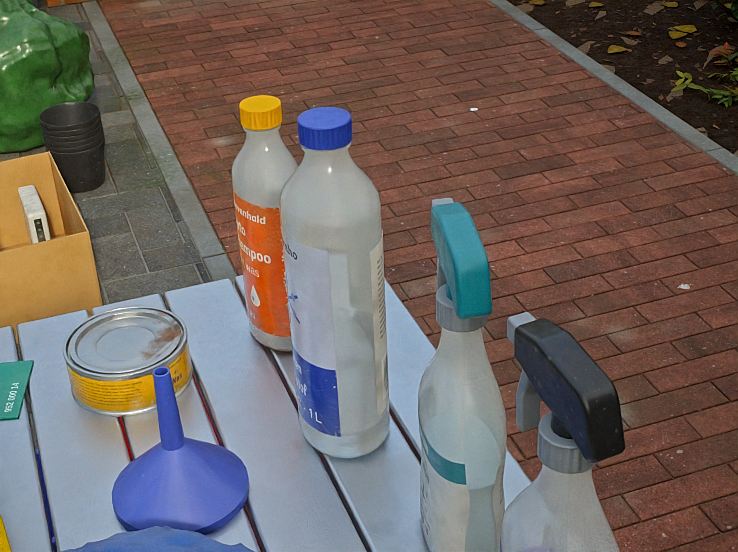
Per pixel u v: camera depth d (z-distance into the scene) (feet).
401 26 12.870
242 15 13.387
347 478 3.119
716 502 6.339
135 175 10.006
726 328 7.726
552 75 11.516
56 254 7.688
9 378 3.550
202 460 3.010
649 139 10.207
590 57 11.912
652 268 8.400
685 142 10.130
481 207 9.277
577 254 8.604
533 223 9.026
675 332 7.711
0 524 2.833
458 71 11.698
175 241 9.006
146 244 8.981
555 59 11.868
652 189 9.442
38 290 7.759
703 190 9.378
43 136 9.572
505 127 10.541
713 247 8.613
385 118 10.806
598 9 13.114
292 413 3.364
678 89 11.044
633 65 11.655
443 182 9.670
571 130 10.419
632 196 9.343
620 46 12.125
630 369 7.386
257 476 3.140
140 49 12.587
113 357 3.407
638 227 8.911
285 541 2.929
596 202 9.271
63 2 13.921
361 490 3.077
